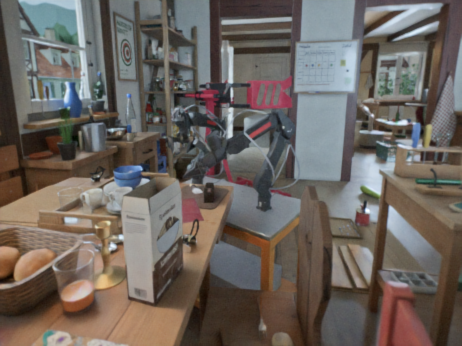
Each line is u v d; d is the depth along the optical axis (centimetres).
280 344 81.6
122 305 56.7
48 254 64.2
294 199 141.9
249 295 104.6
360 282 181.8
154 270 55.1
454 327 116.9
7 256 64.0
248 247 228.2
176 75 389.9
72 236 68.6
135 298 57.6
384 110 799.4
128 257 56.1
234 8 375.2
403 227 259.2
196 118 145.4
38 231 71.6
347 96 369.8
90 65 218.2
